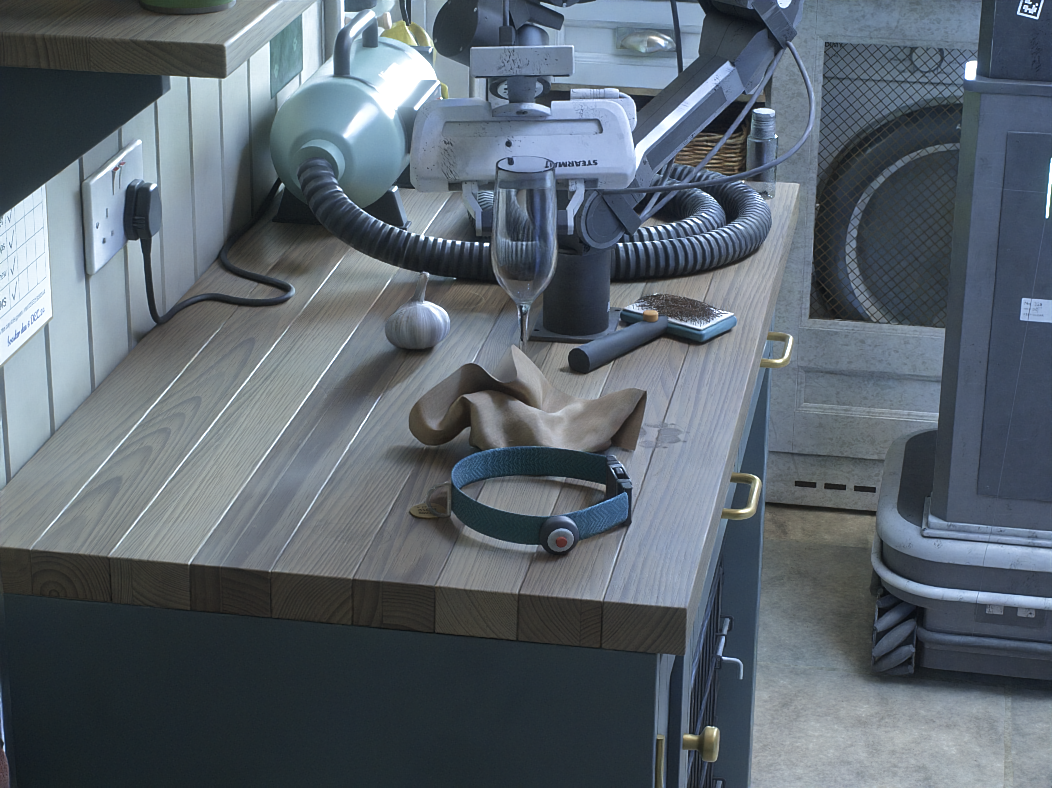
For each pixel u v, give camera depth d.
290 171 2.588
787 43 2.413
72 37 1.811
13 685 1.985
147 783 1.996
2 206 1.901
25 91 1.863
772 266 2.600
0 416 2.041
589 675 1.890
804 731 3.518
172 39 1.805
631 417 2.134
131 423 2.178
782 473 4.202
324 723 1.946
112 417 2.191
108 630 1.951
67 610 1.951
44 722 1.992
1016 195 3.350
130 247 2.335
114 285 2.298
